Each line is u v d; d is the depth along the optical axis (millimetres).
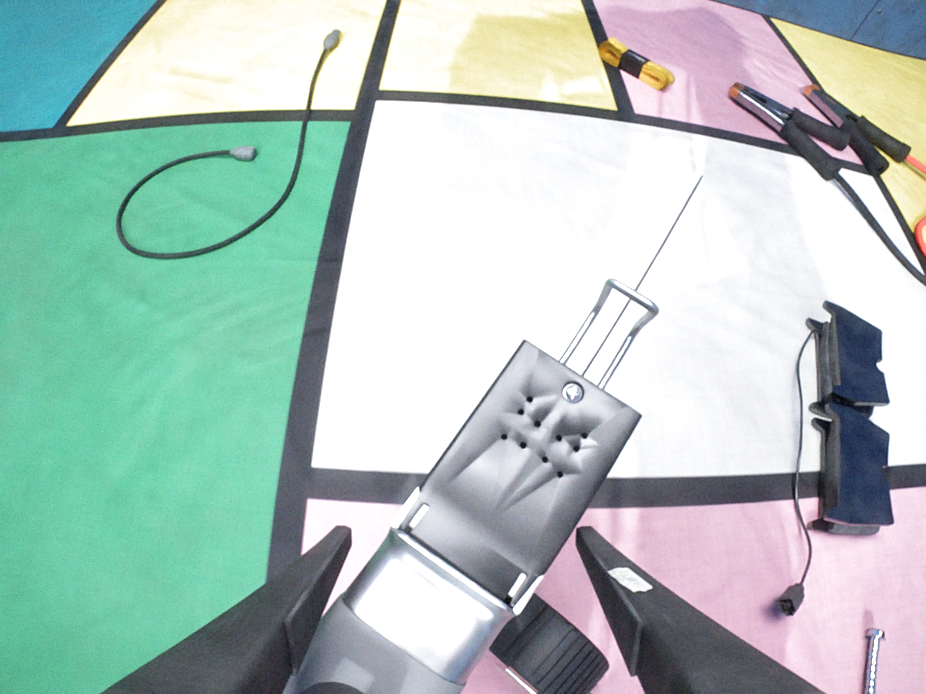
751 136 510
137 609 252
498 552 115
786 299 399
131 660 237
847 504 284
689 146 485
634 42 586
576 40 570
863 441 306
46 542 261
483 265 388
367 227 397
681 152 478
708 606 279
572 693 202
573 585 283
